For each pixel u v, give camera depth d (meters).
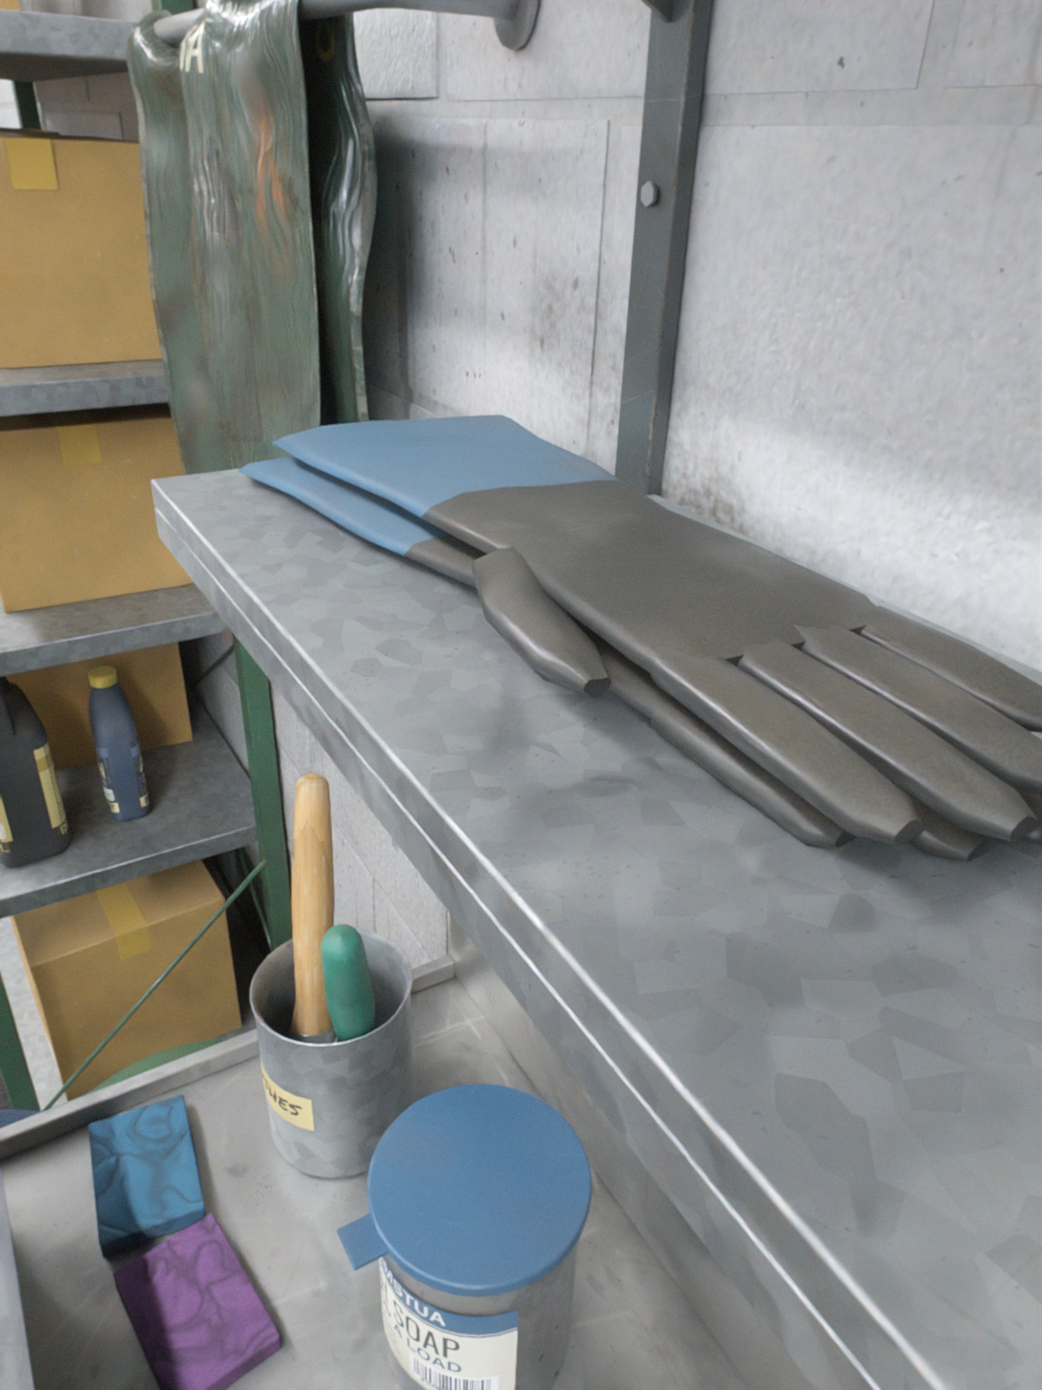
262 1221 0.670
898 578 0.443
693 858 0.280
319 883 0.689
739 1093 0.212
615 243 0.559
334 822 1.340
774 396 0.482
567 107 0.574
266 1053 0.663
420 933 1.123
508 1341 0.529
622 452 0.575
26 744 1.397
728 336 0.500
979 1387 0.164
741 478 0.514
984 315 0.382
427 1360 0.543
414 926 1.136
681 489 0.557
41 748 1.414
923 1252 0.183
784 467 0.487
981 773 0.251
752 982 0.240
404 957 0.700
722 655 0.309
